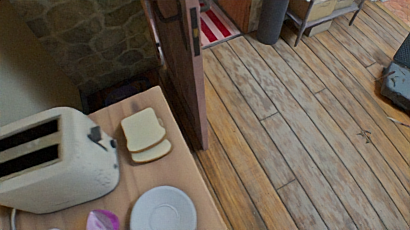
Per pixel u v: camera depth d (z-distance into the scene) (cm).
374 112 155.4
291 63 181.0
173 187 51.2
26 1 99.1
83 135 41.9
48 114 42.6
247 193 133.0
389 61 180.1
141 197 50.4
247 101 164.6
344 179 132.9
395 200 123.1
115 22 136.0
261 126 154.2
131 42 153.5
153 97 66.3
